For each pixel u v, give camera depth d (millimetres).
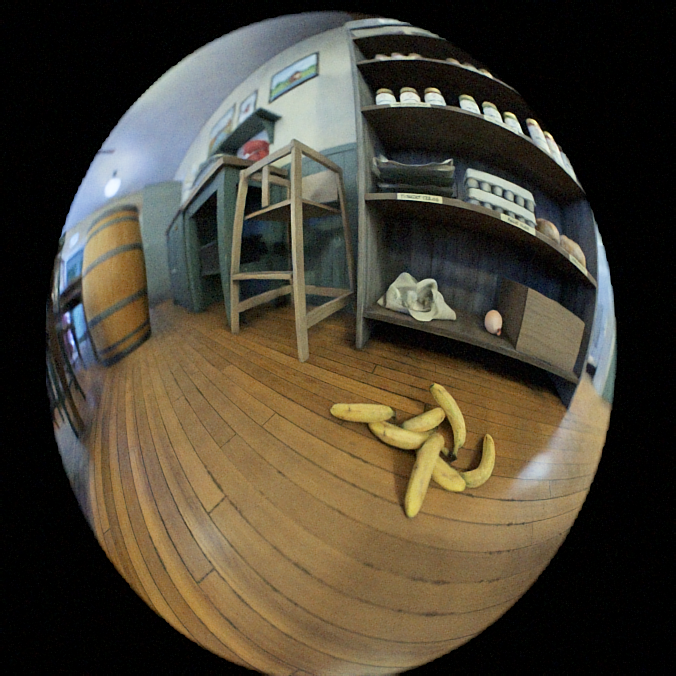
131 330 710
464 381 532
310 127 766
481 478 226
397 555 176
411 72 195
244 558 165
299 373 611
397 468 320
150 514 146
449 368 605
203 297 1455
